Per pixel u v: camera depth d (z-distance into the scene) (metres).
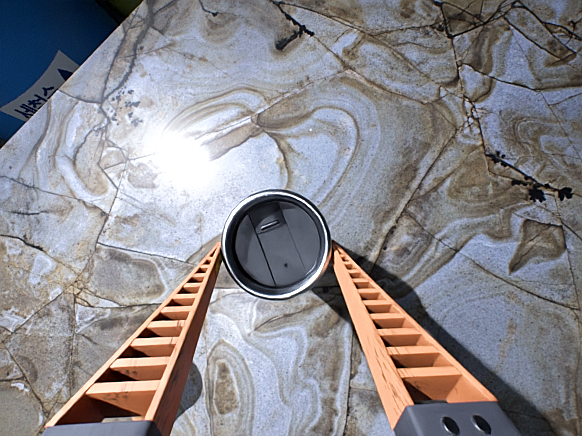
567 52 0.324
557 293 0.298
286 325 0.319
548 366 0.292
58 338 0.342
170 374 0.082
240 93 0.355
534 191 0.311
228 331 0.324
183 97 0.361
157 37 0.374
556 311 0.297
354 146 0.334
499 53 0.331
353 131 0.336
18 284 0.354
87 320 0.341
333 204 0.329
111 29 0.652
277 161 0.341
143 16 0.379
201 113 0.356
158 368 0.086
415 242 0.316
